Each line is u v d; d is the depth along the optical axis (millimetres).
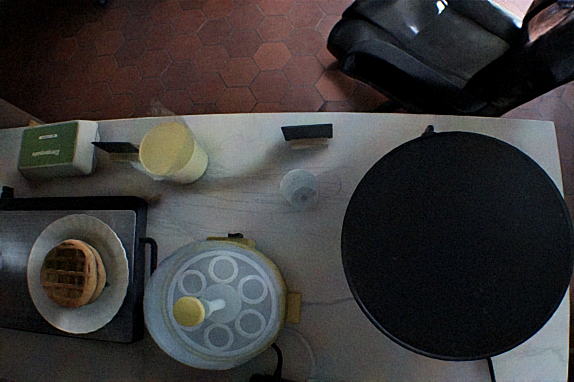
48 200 569
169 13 1663
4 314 531
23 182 620
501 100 745
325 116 627
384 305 471
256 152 618
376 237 486
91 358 560
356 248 484
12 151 633
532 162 499
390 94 1040
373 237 486
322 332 564
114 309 513
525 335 458
